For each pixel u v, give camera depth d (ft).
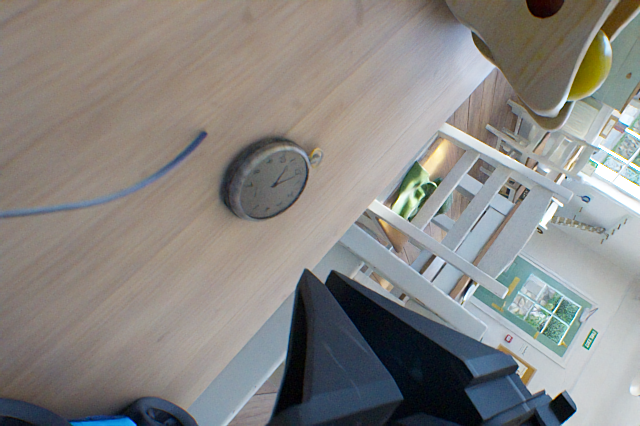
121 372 0.604
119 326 0.547
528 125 12.897
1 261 0.382
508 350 15.426
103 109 0.377
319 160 0.700
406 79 0.814
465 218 3.321
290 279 0.891
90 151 0.388
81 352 0.521
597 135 11.196
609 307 16.303
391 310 0.421
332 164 0.765
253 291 0.786
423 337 0.385
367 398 0.259
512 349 15.509
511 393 0.386
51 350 0.483
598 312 16.205
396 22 0.674
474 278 3.115
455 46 0.912
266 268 0.778
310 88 0.591
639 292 16.599
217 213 0.578
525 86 0.657
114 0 0.338
